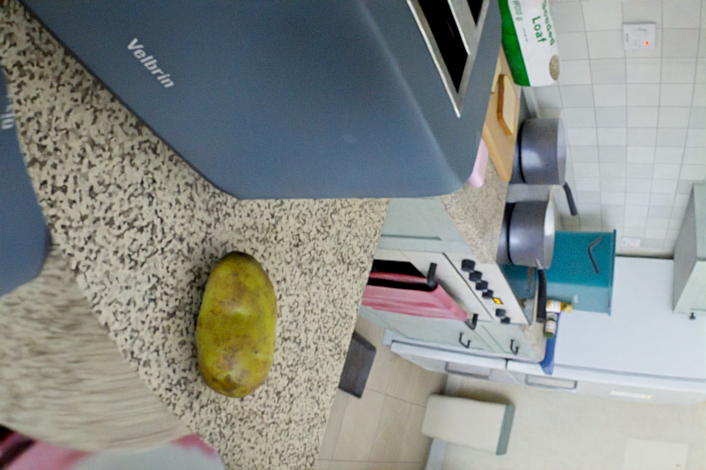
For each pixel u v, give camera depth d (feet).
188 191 0.967
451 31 0.702
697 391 5.404
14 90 0.596
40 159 0.659
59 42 0.599
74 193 0.726
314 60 0.530
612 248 5.006
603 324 6.466
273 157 0.765
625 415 8.948
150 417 0.184
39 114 0.647
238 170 0.844
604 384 6.228
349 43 0.495
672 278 6.260
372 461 7.937
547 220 3.968
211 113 0.691
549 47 3.126
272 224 1.221
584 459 8.911
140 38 0.560
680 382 5.566
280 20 0.483
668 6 2.840
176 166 0.933
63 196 0.706
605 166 4.965
